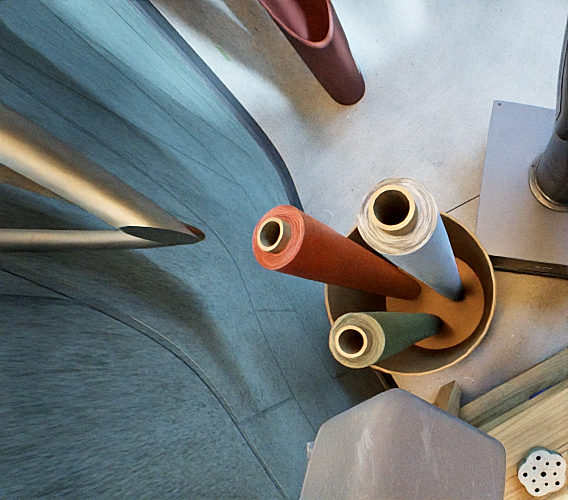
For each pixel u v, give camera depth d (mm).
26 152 270
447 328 1210
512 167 904
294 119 1124
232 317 506
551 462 431
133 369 367
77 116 580
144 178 560
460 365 1234
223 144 835
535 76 1175
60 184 270
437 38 1141
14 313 365
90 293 397
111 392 351
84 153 532
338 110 1132
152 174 578
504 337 1238
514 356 1245
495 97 1172
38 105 554
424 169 1178
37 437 325
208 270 509
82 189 271
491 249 915
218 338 452
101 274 415
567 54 408
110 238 306
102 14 868
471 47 1150
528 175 908
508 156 901
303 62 1119
